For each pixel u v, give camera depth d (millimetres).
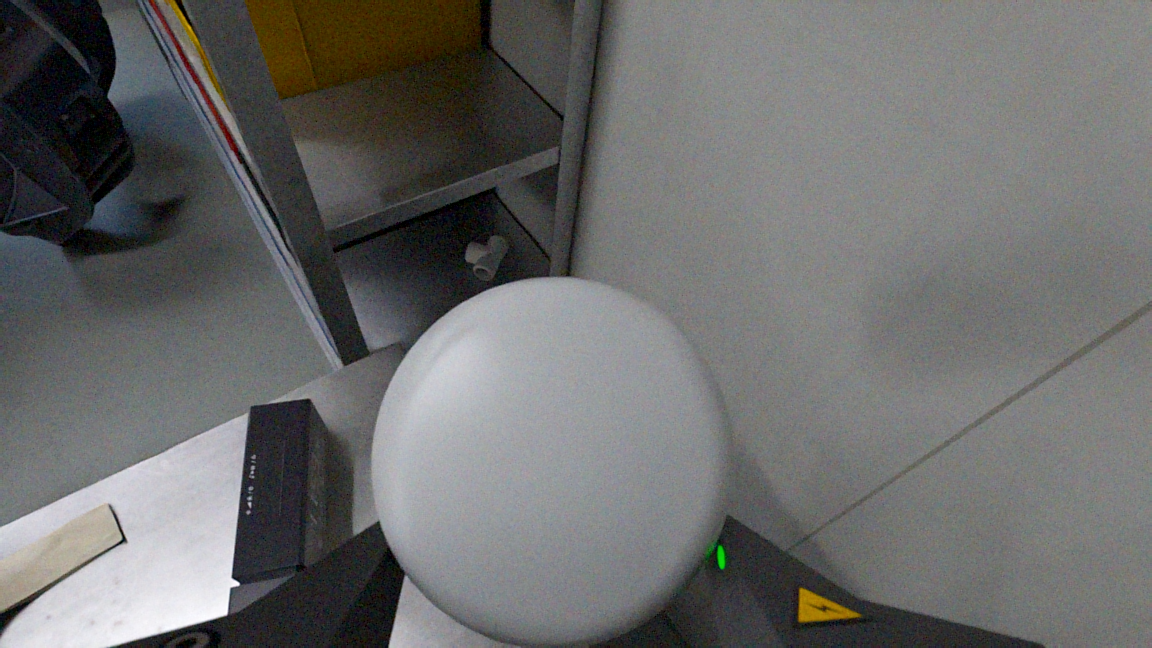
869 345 520
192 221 1856
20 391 1476
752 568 105
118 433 1442
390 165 682
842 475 624
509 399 106
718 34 511
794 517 732
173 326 1630
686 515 107
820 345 569
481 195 1060
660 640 1304
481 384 108
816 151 480
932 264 439
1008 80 350
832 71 439
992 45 349
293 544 444
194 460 540
